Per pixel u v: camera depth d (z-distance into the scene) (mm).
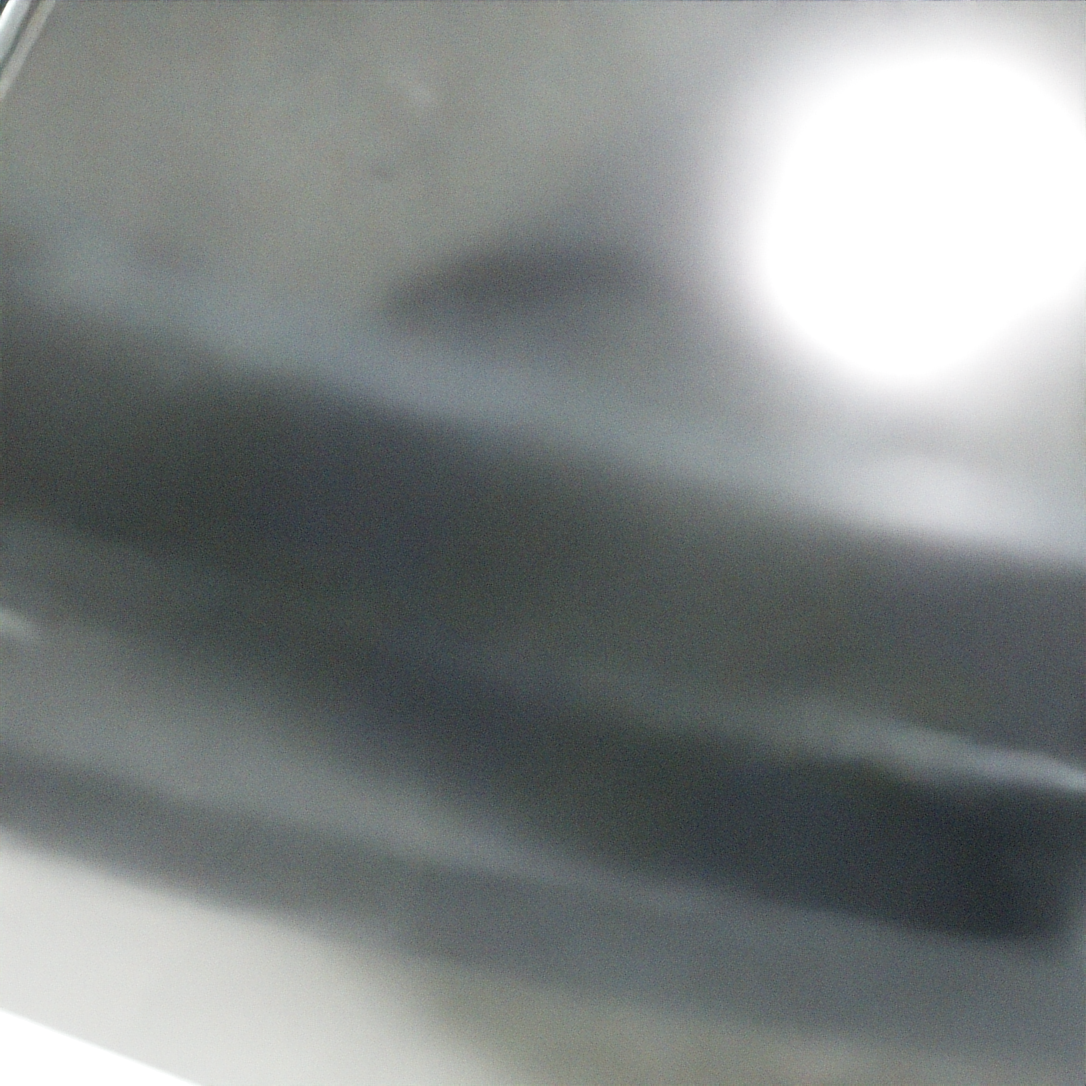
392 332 88
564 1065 106
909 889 102
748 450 91
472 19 83
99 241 86
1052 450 92
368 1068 106
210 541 93
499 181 86
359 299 88
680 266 87
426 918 102
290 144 85
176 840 100
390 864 101
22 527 92
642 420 91
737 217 87
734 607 95
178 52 83
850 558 94
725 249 87
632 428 91
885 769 99
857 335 89
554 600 94
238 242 87
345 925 102
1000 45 84
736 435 91
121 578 93
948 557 94
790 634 95
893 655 96
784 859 101
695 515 93
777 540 93
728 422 91
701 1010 105
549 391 90
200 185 85
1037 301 89
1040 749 99
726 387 90
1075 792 100
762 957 104
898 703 97
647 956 103
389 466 91
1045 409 91
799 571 94
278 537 93
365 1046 106
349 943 103
